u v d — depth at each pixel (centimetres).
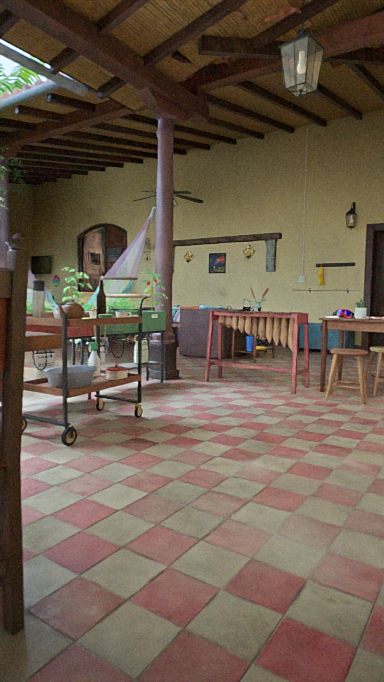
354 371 573.9
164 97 464.8
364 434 296.3
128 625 118.1
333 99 636.5
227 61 470.2
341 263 806.8
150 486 207.9
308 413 350.9
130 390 429.4
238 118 736.4
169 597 129.7
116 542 159.1
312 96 642.7
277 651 109.9
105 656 107.4
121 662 105.7
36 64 409.3
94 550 153.6
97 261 1344.6
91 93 547.3
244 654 108.8
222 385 463.0
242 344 712.6
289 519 178.1
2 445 110.7
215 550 155.0
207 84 496.3
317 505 190.9
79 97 556.5
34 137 668.1
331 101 639.8
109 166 1048.8
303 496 199.7
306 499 197.1
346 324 420.4
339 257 809.8
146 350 456.4
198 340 681.7
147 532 166.4
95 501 191.7
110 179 1110.5
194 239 966.0
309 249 839.9
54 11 335.8
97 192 1137.8
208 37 412.4
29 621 118.7
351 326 417.9
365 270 784.3
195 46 425.5
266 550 155.4
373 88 590.9
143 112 651.3
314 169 826.0
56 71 409.1
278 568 145.0
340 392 436.1
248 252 910.0
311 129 824.8
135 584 135.5
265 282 893.6
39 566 143.7
